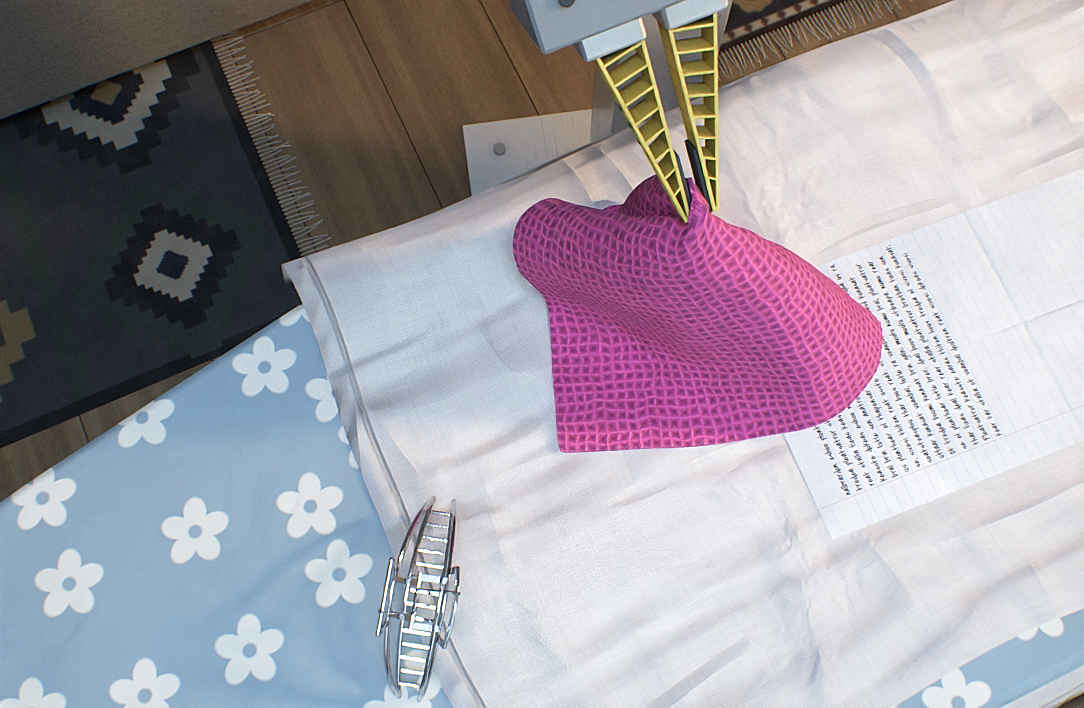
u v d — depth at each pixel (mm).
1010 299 669
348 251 677
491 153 1665
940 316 665
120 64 1635
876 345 636
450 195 1657
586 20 414
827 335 586
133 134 1677
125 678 602
